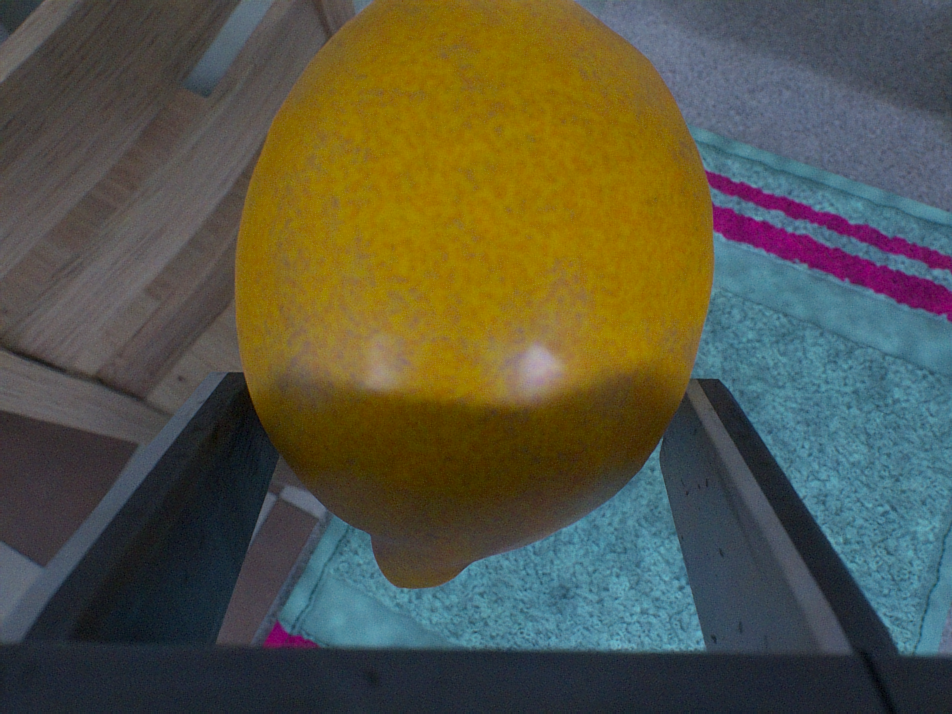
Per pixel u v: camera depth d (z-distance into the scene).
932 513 0.253
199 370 0.783
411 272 0.073
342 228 0.075
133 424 0.548
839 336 0.279
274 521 1.168
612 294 0.076
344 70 0.080
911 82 0.322
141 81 0.367
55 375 0.434
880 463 0.260
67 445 1.245
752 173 0.308
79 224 0.865
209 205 0.482
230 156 0.479
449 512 0.084
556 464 0.081
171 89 0.387
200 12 0.385
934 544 0.249
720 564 0.088
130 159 0.893
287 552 1.149
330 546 0.266
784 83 0.328
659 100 0.088
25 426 1.265
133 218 0.432
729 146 0.313
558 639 0.248
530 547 0.260
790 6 0.343
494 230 0.073
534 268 0.073
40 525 1.198
